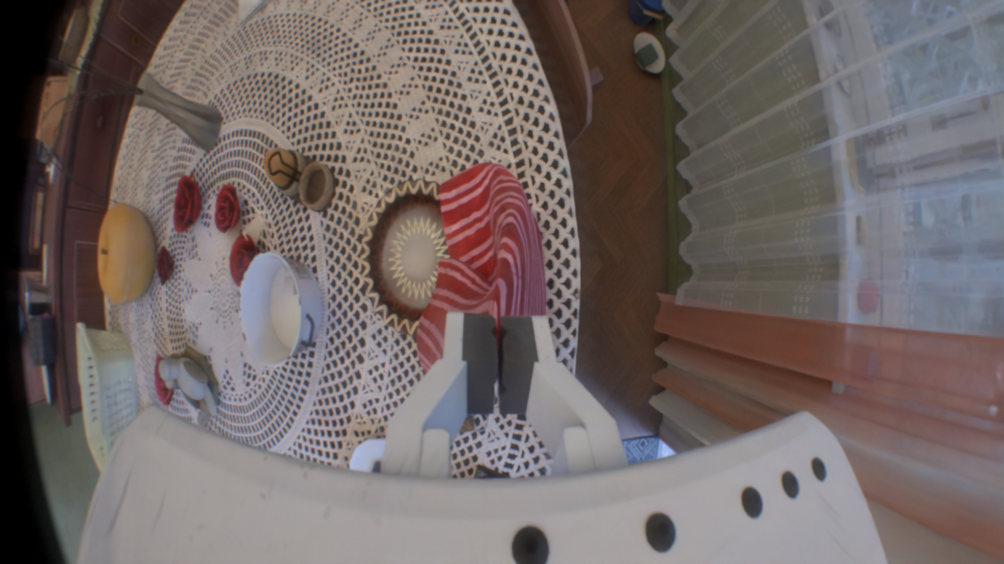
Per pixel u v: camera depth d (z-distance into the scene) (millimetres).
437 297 305
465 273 297
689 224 1132
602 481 51
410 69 354
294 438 325
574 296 419
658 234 1254
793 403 542
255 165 310
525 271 154
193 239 285
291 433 324
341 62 335
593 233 1199
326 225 338
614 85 1217
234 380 303
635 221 1233
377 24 343
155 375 232
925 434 214
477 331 84
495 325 87
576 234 396
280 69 314
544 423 82
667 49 1205
